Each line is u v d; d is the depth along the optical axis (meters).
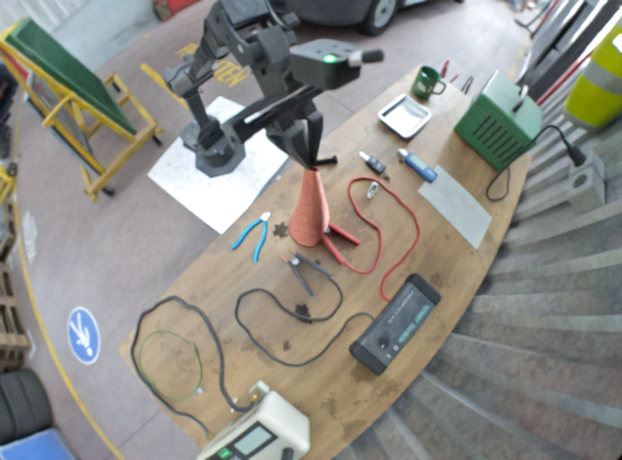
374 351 0.427
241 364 0.454
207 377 0.441
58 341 1.164
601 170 0.233
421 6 2.568
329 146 0.605
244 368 0.451
